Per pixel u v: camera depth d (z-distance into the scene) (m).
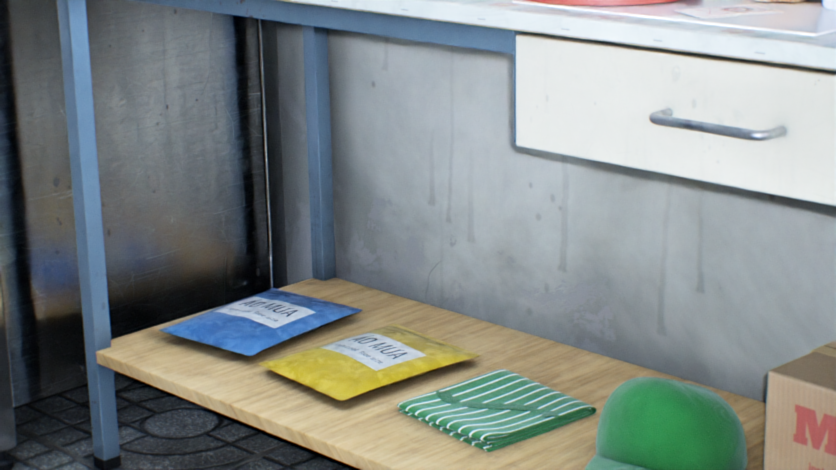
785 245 2.199
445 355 2.381
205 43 2.691
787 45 1.499
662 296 2.367
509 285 2.580
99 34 2.540
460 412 2.200
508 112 2.503
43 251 2.538
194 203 2.736
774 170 1.543
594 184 2.413
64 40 2.376
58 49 2.492
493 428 2.142
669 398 1.984
